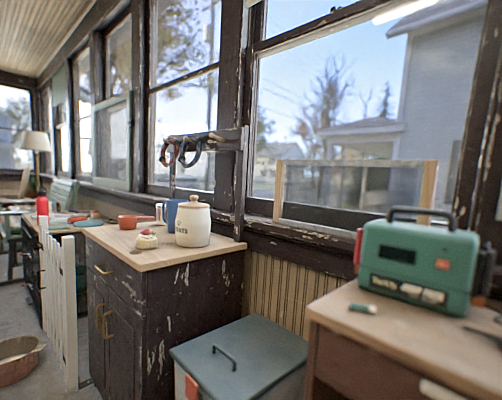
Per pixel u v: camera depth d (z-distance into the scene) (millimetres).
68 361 1290
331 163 906
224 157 1337
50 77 4093
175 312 947
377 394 480
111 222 2142
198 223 1013
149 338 887
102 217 2337
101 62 2698
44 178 4799
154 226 1378
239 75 1242
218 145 1176
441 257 545
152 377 913
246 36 1240
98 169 2671
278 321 1150
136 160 2060
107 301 1088
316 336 565
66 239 1220
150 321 882
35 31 3192
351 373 512
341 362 526
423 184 720
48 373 1438
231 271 1117
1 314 1972
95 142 2697
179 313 959
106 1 2317
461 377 386
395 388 458
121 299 983
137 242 969
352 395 518
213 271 1048
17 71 4618
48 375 1424
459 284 529
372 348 482
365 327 495
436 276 553
